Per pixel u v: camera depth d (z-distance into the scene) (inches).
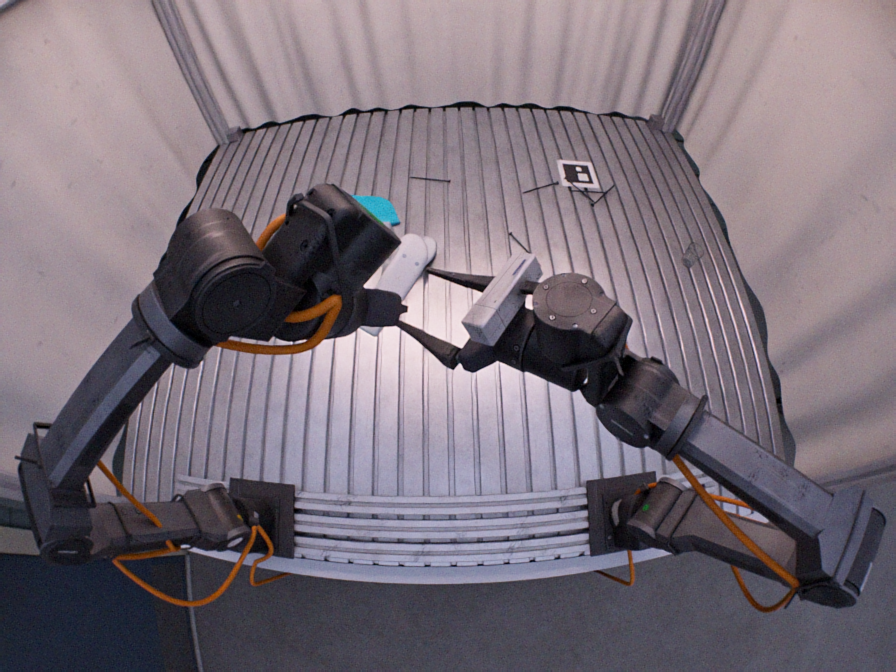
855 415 16.65
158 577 38.06
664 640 40.53
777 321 26.57
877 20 6.93
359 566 21.82
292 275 8.74
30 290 15.49
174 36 24.20
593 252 31.21
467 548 21.23
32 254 15.23
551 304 11.43
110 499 20.01
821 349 20.69
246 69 32.85
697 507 14.88
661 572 45.70
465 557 20.99
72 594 20.77
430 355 27.67
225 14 25.50
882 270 13.46
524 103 43.15
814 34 13.14
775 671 32.51
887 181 11.85
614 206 33.44
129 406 6.96
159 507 12.95
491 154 36.22
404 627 44.02
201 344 7.54
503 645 42.60
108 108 19.92
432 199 33.70
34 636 12.44
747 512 21.80
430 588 46.62
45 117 13.19
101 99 18.68
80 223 19.79
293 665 40.21
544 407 26.00
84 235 20.39
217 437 25.11
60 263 18.33
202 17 24.44
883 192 12.50
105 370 6.67
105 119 20.19
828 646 31.23
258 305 8.07
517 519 21.91
